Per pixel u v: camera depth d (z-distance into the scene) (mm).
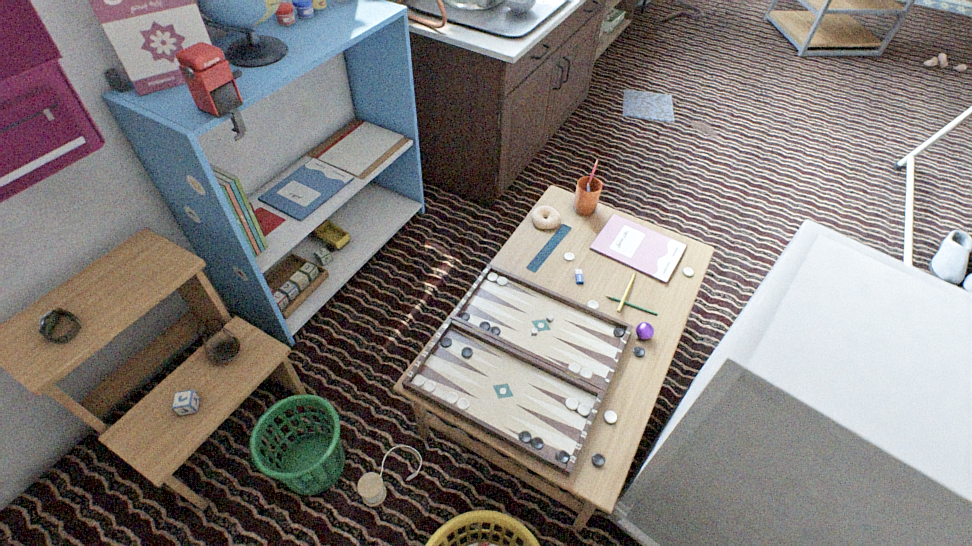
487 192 1915
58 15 918
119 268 1105
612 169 2136
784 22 3019
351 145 1625
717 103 2512
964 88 2710
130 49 969
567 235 1448
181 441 1083
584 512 1113
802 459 709
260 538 1182
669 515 1062
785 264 773
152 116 985
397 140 1651
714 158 2214
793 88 2638
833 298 732
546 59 1778
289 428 1261
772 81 2678
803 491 747
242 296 1436
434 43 1586
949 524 611
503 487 1277
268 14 1059
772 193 2073
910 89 2680
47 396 1187
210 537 1179
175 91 1046
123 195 1155
